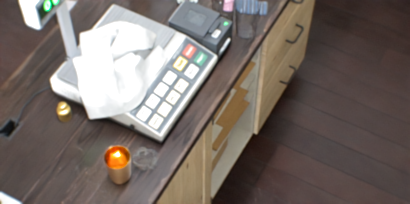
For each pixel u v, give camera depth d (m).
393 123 3.460
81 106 2.407
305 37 3.391
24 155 2.304
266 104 3.235
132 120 2.283
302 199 3.238
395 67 3.645
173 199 2.540
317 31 3.779
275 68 3.096
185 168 2.514
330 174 3.308
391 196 3.245
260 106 3.142
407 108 3.507
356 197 3.243
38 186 2.242
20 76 2.478
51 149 2.316
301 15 3.120
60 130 2.355
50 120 2.377
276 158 3.355
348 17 3.830
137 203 2.207
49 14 2.116
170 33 2.427
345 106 3.515
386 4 3.878
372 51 3.703
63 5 2.199
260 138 3.416
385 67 3.645
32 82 2.463
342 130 3.439
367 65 3.653
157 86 2.338
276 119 3.475
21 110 2.383
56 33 2.583
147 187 2.237
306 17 3.228
